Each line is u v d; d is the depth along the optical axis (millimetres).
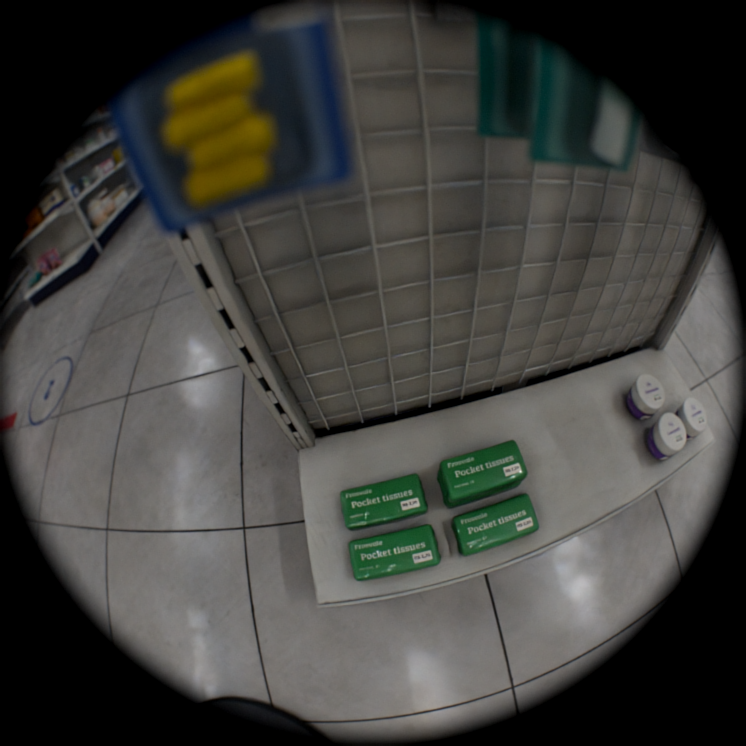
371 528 405
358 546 370
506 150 225
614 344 473
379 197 250
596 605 371
